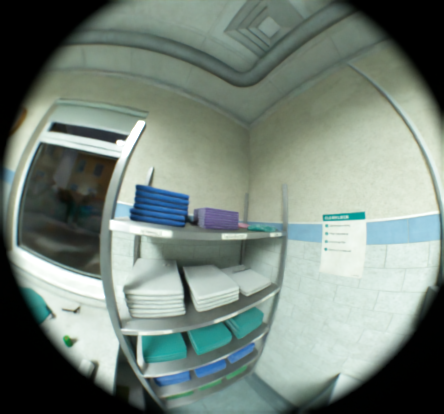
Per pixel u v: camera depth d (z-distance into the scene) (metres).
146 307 0.199
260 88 0.703
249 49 0.378
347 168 0.348
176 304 0.255
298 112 0.616
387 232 0.158
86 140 0.339
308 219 0.495
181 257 0.589
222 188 0.831
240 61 0.484
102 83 0.294
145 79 0.500
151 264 0.394
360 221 0.270
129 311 0.160
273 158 0.791
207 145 0.810
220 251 0.741
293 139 0.649
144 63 0.387
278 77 0.561
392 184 0.158
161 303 0.229
